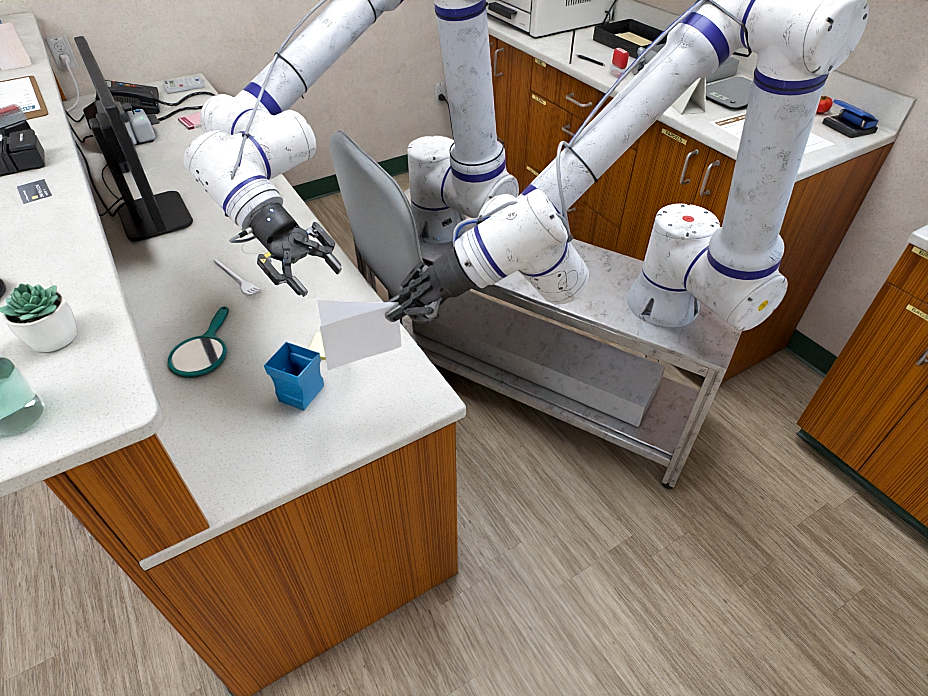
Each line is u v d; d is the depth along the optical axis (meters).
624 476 1.983
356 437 1.188
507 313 2.187
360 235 1.700
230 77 2.662
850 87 1.835
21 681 1.550
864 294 2.054
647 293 1.640
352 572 1.411
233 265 1.593
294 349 1.236
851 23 0.948
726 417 2.158
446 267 1.009
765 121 1.092
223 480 1.119
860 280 2.048
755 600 1.691
